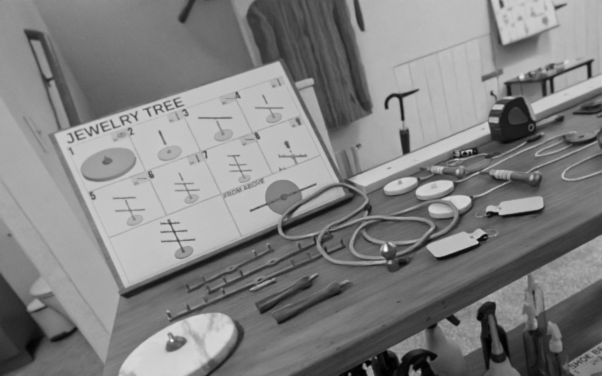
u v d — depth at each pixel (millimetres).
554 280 1937
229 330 500
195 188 786
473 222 603
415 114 2625
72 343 2847
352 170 2490
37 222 1364
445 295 469
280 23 2080
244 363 463
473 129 984
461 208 631
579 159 694
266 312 548
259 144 822
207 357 462
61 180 1429
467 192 708
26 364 2764
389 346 461
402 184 806
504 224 571
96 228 744
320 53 2199
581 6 2834
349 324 470
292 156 831
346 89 2310
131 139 777
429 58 2542
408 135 2372
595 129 799
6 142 1268
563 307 1380
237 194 799
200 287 682
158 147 784
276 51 2117
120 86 2809
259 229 797
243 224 793
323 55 2205
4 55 1458
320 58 2201
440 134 2737
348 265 593
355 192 887
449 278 493
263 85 842
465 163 845
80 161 755
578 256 2047
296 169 829
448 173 783
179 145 792
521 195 636
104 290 1507
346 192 842
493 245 530
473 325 1826
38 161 1313
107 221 748
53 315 2888
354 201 837
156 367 473
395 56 2457
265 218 803
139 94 2864
